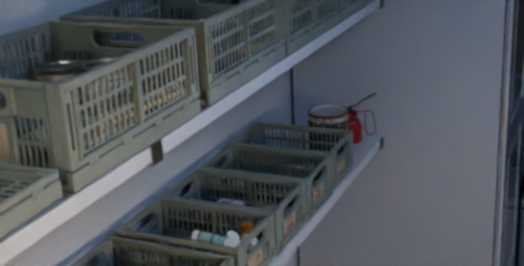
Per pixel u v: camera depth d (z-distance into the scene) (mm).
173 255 1523
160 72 1183
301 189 1776
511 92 2251
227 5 1615
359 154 2216
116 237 1573
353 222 2522
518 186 2649
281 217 1680
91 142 1054
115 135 1094
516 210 2661
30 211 944
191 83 1252
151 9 1633
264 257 1630
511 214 2543
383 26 2282
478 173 2308
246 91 1459
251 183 1846
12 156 1046
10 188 964
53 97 976
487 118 2247
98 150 1049
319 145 2156
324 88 2416
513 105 2328
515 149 2478
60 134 990
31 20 1369
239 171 1860
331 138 2108
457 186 2346
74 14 1405
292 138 2362
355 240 2540
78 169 1018
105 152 1064
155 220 1724
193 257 1507
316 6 1753
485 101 2234
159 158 1194
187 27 1246
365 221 2504
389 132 2377
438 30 2223
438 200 2384
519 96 2502
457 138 2300
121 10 1609
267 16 1523
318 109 2194
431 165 2358
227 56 1384
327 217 2554
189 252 1504
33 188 946
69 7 1459
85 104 1027
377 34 2296
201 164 1982
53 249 1481
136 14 1584
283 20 1576
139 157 1151
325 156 1935
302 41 1669
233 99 1413
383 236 2496
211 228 1744
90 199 1052
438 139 2324
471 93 2242
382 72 2327
